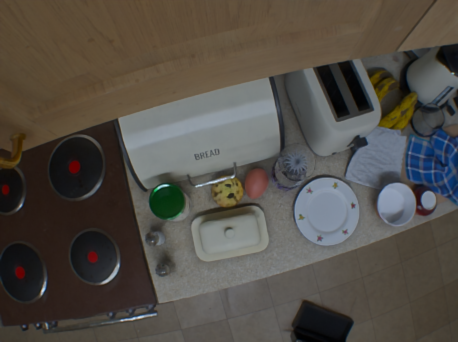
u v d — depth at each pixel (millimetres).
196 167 868
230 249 852
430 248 1771
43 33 204
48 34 207
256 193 879
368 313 1719
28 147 379
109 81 314
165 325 1726
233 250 894
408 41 372
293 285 1756
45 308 880
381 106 964
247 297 1749
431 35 364
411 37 362
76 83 293
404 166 928
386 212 902
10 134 328
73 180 935
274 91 788
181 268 895
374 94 770
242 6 248
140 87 332
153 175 854
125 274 898
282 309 1735
